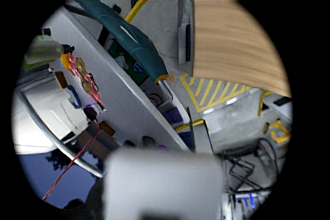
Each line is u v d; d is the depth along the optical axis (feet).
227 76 0.257
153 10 1.191
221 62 0.234
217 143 3.922
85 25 0.888
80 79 0.634
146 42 0.778
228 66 0.228
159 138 0.837
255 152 2.686
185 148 0.896
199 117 3.257
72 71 0.587
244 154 3.417
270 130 1.649
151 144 0.804
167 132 0.720
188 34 1.072
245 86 1.579
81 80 0.616
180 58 1.719
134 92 0.548
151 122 0.698
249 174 1.895
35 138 1.475
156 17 1.338
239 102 1.996
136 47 0.449
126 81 0.521
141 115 0.681
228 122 2.737
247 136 2.653
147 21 1.475
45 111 1.544
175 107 2.233
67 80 0.748
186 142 2.169
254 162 2.443
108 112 0.850
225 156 4.016
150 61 0.520
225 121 2.781
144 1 0.978
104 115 0.941
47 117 1.789
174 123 2.646
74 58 0.458
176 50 1.913
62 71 0.651
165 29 1.550
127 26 0.484
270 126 1.527
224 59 0.219
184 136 2.452
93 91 0.690
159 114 0.701
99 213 0.238
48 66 0.653
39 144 1.881
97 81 0.579
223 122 2.859
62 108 2.484
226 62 0.222
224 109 2.481
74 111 3.820
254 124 2.091
